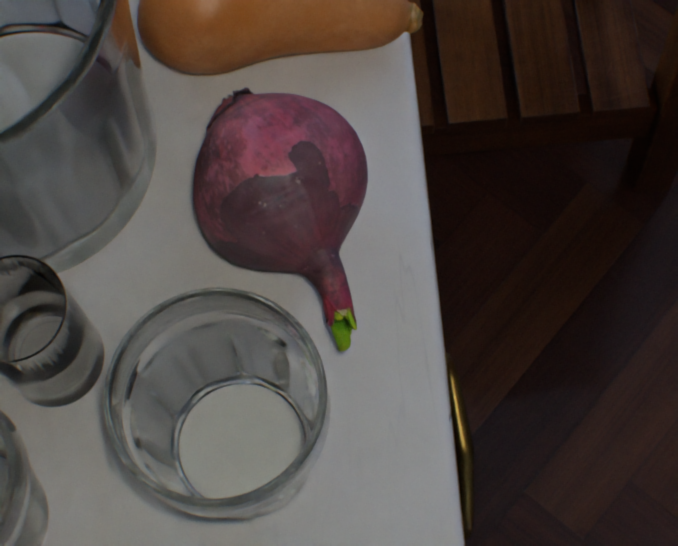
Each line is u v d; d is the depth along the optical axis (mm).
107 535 562
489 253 1442
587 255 1437
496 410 1388
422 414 573
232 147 538
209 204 543
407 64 626
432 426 571
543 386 1394
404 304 589
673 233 1440
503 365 1403
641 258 1433
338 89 623
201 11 570
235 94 570
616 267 1431
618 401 1385
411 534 557
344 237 561
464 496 688
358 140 559
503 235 1448
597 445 1372
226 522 562
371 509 561
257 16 579
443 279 1436
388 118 617
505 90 1502
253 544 559
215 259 599
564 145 1478
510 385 1396
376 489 564
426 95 1283
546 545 1342
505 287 1430
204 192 545
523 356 1405
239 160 534
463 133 1307
